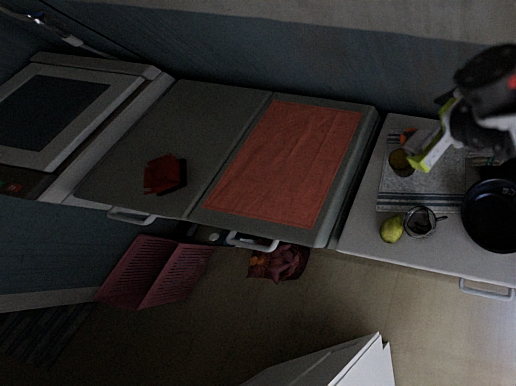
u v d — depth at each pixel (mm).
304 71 748
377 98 818
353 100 859
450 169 687
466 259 583
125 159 672
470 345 1188
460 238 605
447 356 1167
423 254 588
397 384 1119
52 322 1210
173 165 631
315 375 779
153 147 690
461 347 1184
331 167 661
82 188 632
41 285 925
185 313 1240
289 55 688
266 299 1272
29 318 1216
